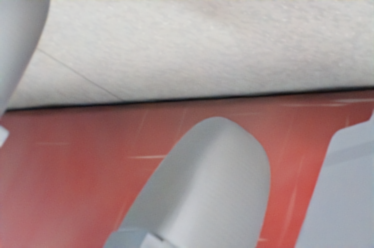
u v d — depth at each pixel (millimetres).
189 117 323
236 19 266
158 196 182
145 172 322
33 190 355
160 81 325
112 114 349
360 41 260
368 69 275
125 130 340
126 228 181
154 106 338
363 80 283
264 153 196
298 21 258
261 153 194
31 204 352
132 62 316
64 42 314
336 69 280
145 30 289
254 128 302
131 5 275
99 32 299
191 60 301
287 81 298
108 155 339
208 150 185
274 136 295
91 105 367
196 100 328
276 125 296
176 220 176
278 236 274
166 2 268
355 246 77
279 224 276
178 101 333
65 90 359
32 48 166
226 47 285
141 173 323
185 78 317
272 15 258
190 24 277
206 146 186
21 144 375
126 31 293
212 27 275
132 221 182
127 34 295
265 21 263
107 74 332
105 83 341
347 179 84
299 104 295
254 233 185
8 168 372
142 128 335
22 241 344
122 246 176
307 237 83
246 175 187
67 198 341
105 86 344
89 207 331
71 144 355
